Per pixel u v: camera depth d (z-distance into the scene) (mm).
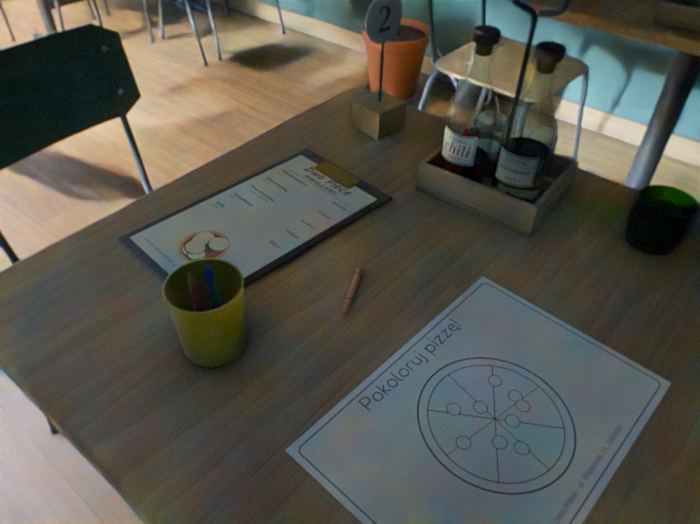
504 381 529
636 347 563
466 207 722
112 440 480
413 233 691
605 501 446
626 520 435
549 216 720
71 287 615
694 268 651
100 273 632
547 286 626
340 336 568
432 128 885
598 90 2324
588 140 2352
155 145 2278
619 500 447
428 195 751
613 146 2319
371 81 2581
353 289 608
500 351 556
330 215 708
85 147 2260
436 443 481
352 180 759
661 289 624
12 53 942
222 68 2834
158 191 750
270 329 574
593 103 2365
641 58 2159
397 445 479
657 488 455
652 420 501
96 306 594
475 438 485
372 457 471
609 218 719
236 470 461
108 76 1074
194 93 2625
